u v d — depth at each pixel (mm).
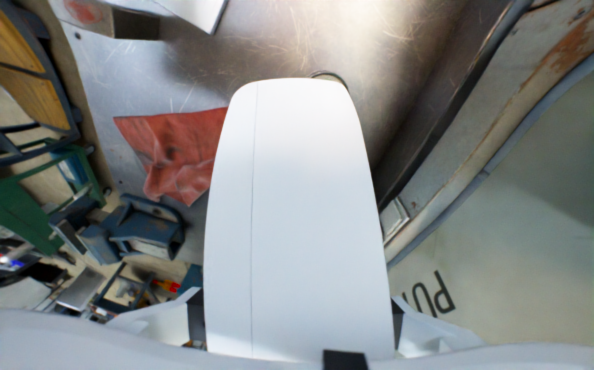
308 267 67
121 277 2682
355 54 280
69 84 1086
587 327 90
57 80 996
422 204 253
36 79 960
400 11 235
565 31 119
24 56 882
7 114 1255
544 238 115
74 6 171
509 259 137
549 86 138
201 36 271
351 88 313
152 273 2933
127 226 476
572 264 99
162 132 366
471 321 151
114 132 386
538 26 135
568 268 100
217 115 354
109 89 324
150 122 352
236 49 284
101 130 383
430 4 223
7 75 955
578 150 108
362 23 251
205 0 230
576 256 98
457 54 225
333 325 60
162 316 58
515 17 182
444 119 288
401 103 321
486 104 179
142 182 479
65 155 1138
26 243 1031
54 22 862
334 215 72
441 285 200
